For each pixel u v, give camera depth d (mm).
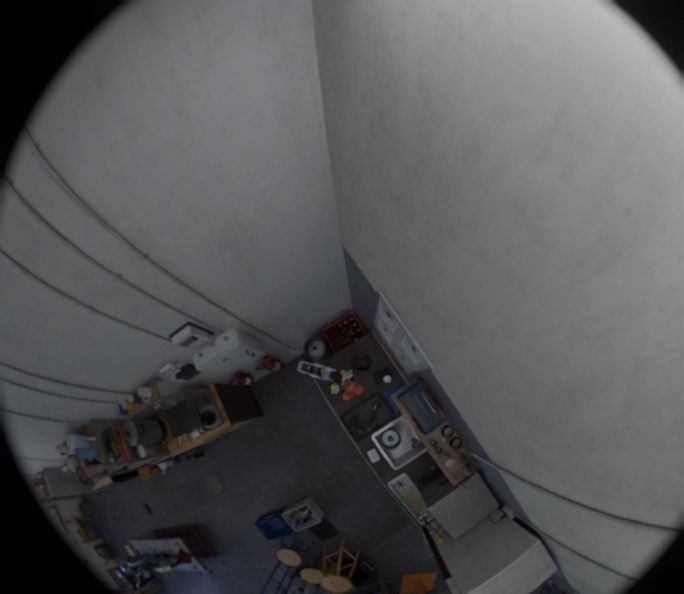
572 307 250
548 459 429
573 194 176
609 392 214
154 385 1073
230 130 454
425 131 322
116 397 926
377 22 195
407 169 432
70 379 482
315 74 435
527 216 256
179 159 419
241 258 920
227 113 404
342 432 2441
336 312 2238
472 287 463
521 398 468
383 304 1142
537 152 187
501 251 337
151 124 278
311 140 644
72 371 483
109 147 224
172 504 1756
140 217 451
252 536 1777
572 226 199
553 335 306
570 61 73
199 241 698
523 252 295
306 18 256
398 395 1261
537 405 414
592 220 169
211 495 1963
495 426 680
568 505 362
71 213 227
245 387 2452
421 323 854
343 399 1751
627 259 143
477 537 910
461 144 280
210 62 249
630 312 158
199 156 456
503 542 730
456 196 361
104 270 435
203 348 1260
